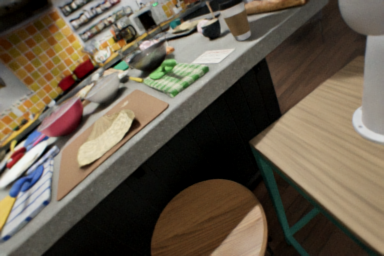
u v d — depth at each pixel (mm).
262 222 432
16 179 590
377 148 314
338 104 429
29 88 2256
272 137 459
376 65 261
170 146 808
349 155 332
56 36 2256
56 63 2350
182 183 899
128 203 777
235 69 447
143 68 668
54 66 2347
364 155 317
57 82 2424
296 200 1036
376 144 320
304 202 1005
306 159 373
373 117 312
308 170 354
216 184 577
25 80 2208
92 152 398
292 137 430
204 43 655
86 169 372
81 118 672
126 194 761
